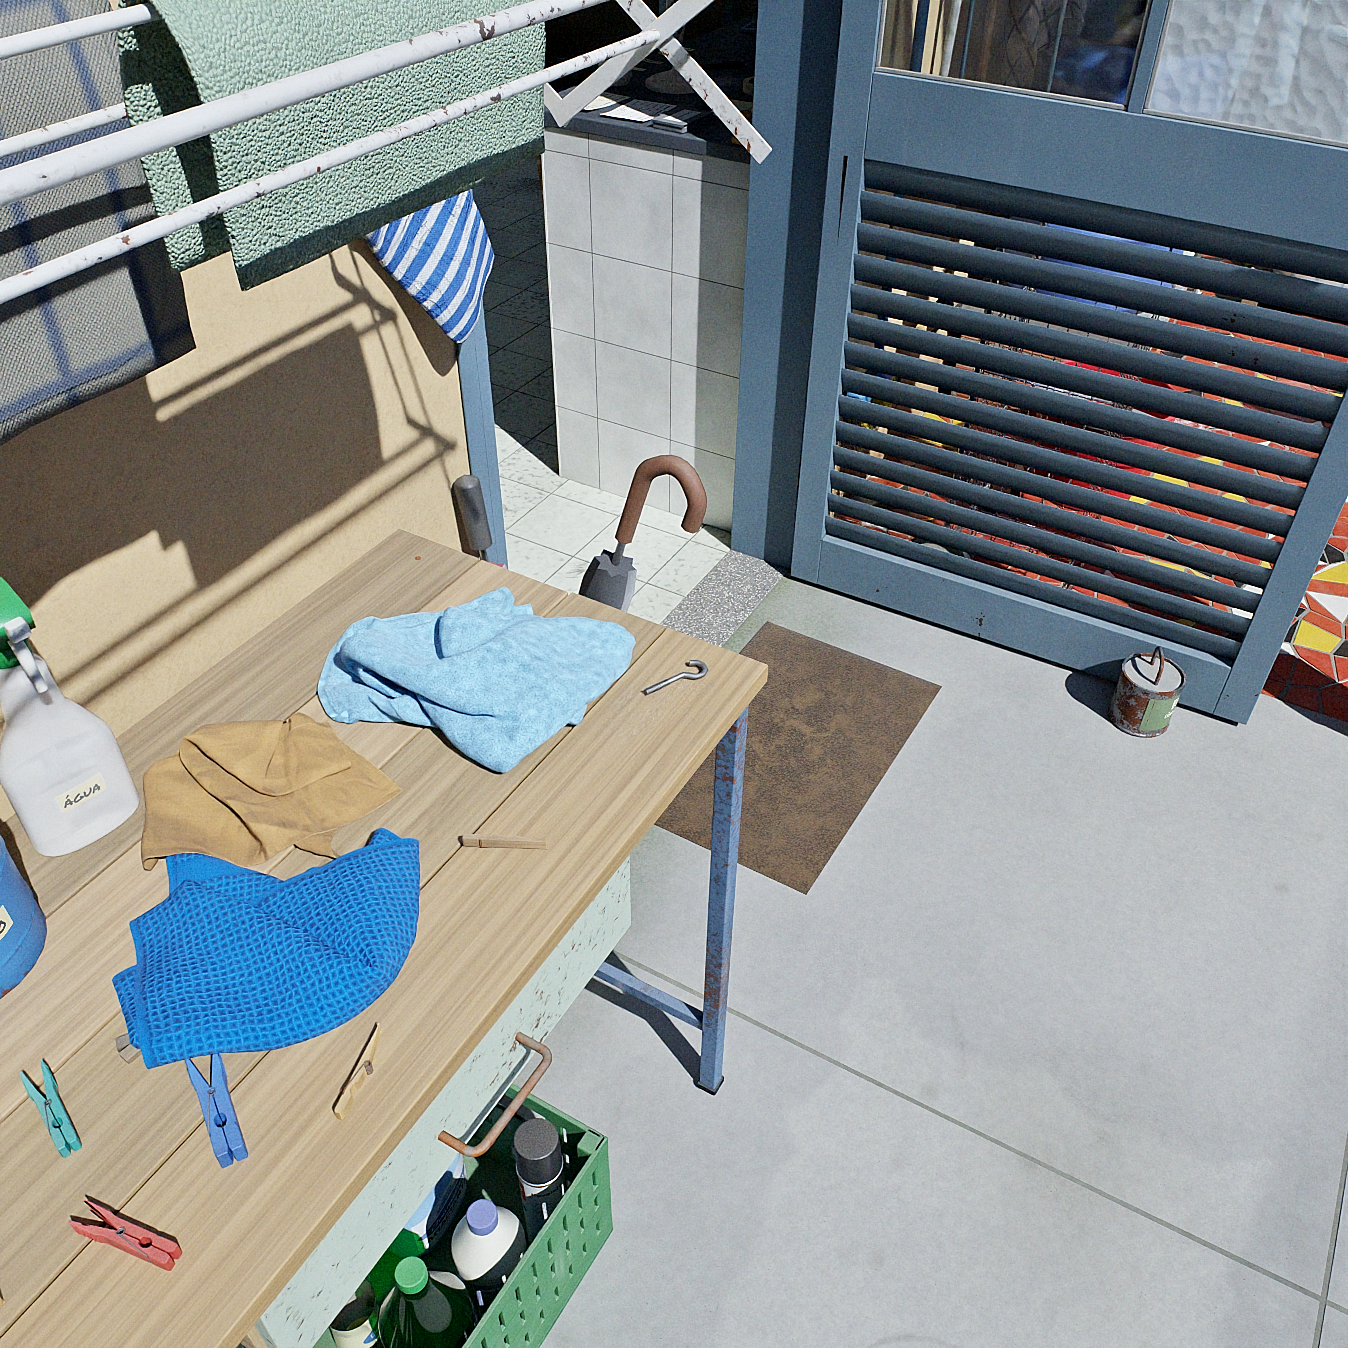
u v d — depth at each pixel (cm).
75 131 60.1
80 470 97.5
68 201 66.7
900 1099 168.9
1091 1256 152.1
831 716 229.9
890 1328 145.2
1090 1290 148.8
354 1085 82.3
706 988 153.6
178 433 105.2
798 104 205.4
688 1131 164.9
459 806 103.6
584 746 109.5
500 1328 127.1
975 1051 175.1
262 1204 76.4
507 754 104.5
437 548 133.5
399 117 65.7
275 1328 75.9
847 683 237.1
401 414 131.7
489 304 375.8
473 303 125.9
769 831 206.9
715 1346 143.4
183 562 110.9
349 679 115.5
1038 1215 156.2
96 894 95.6
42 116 63.5
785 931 191.3
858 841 206.3
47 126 59.0
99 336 71.5
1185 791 216.3
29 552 95.8
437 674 106.8
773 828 207.5
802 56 200.2
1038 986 183.8
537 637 112.3
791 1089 170.0
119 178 69.2
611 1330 144.7
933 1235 154.1
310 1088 82.8
